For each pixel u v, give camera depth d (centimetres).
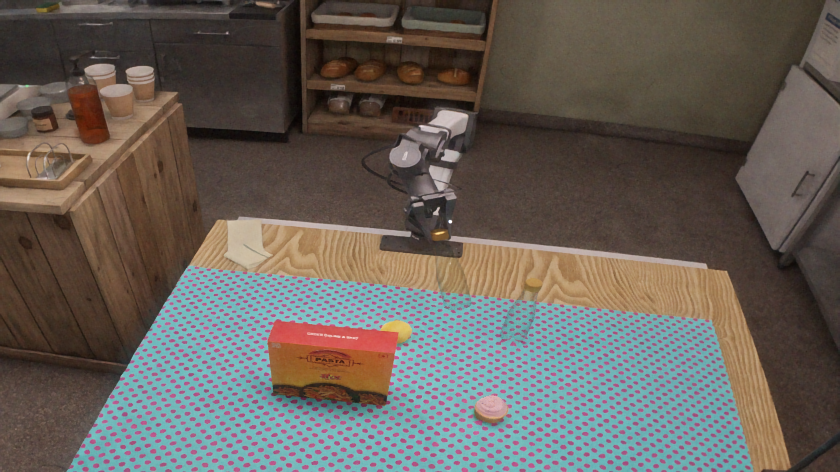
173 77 320.5
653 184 325.8
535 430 126.7
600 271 165.3
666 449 122.2
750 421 127.0
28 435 204.0
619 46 321.3
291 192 314.7
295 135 361.3
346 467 120.4
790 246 263.0
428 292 158.2
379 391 127.4
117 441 124.5
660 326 149.4
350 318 151.5
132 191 191.0
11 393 217.5
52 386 220.3
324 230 178.3
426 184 128.5
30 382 221.5
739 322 150.5
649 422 127.6
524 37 328.7
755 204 293.3
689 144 361.0
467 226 293.4
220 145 352.4
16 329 214.8
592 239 286.9
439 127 134.1
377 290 159.1
